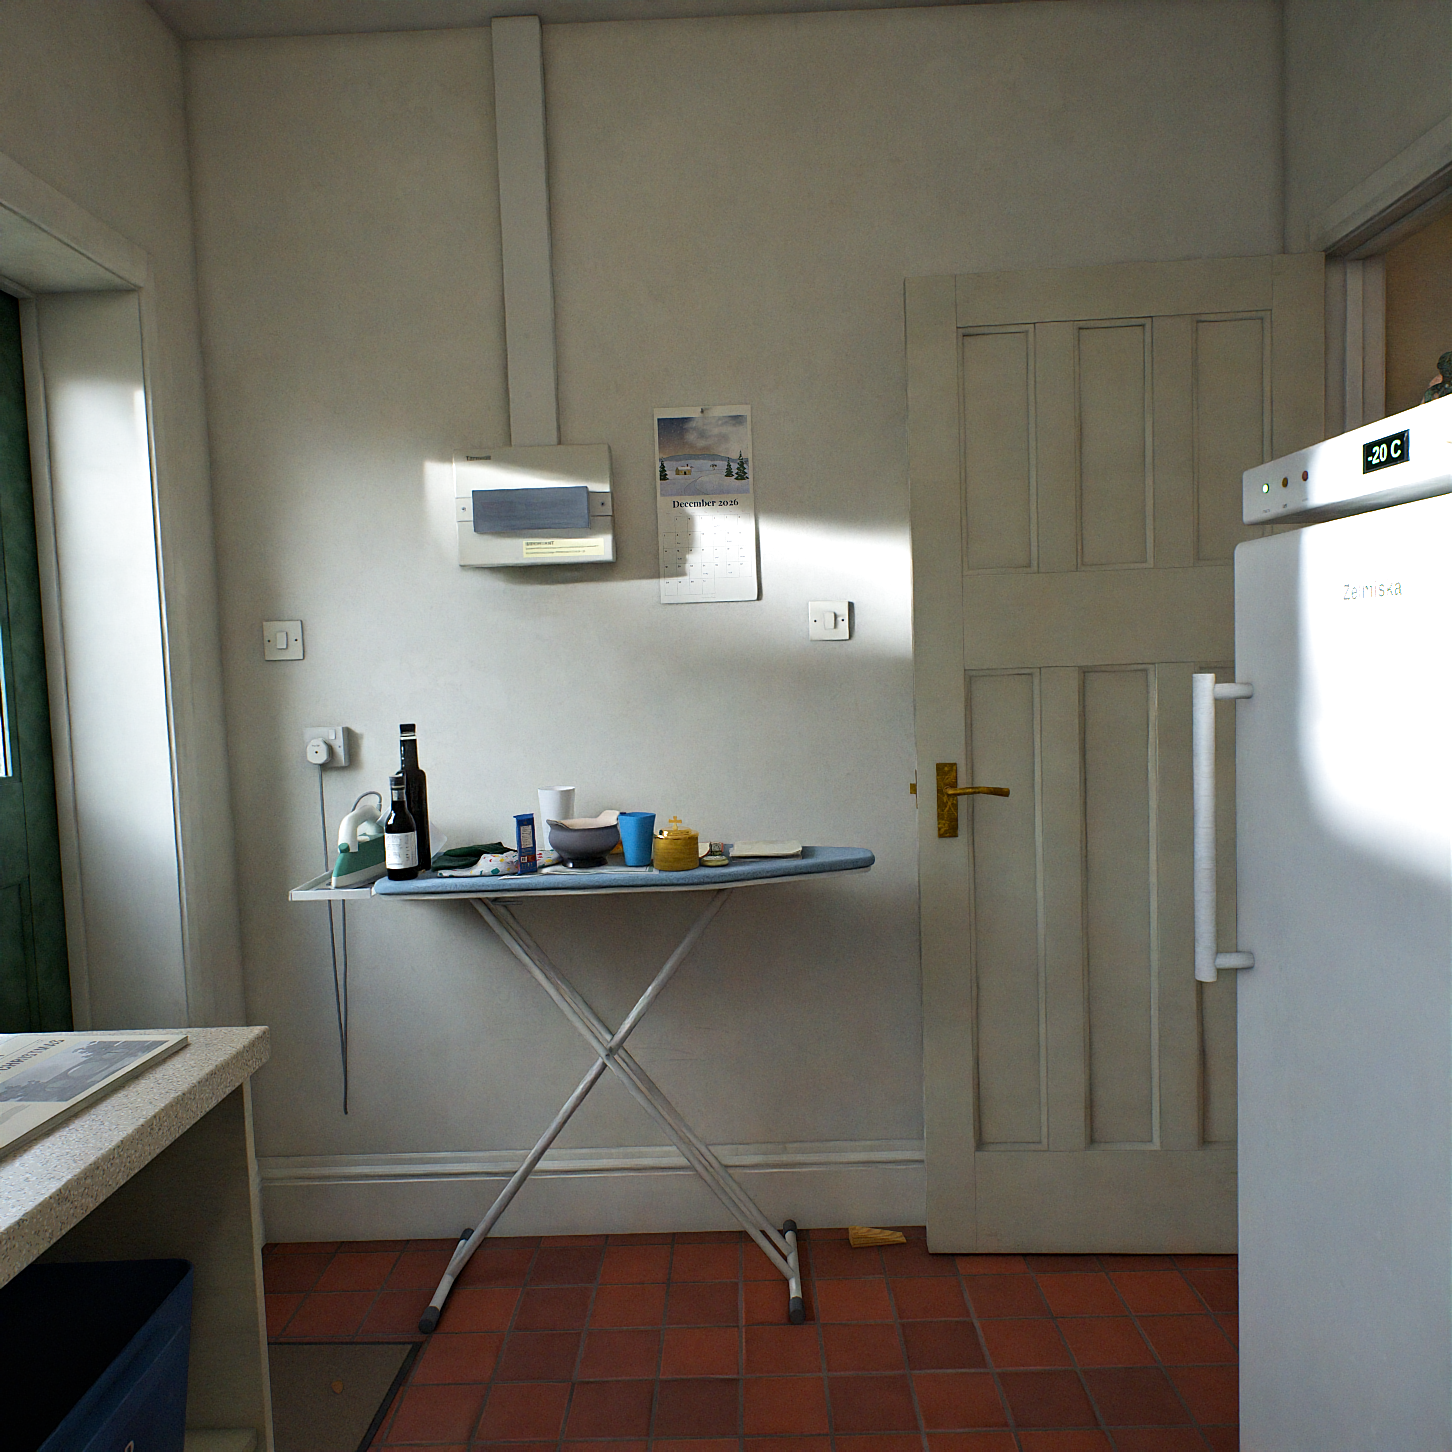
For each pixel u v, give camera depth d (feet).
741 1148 8.026
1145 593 7.185
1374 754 3.148
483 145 7.617
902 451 7.710
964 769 7.340
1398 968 3.068
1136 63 7.515
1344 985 3.350
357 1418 6.124
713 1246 7.818
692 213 7.625
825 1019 7.984
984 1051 7.502
